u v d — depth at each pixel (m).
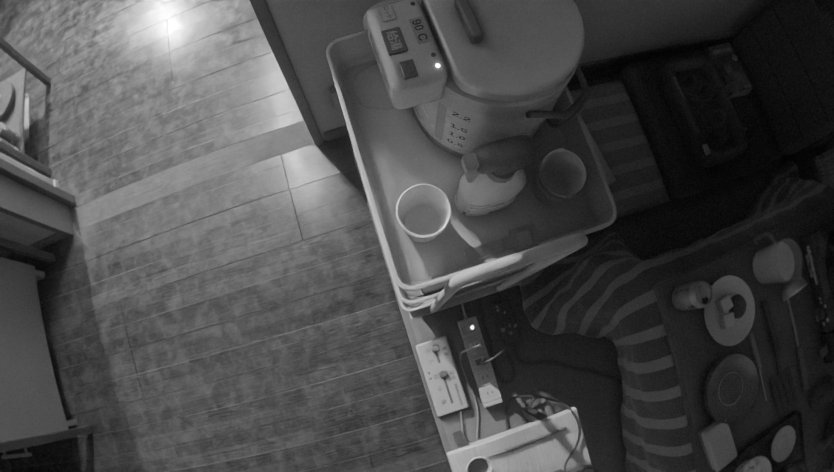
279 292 1.431
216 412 1.371
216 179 1.490
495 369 1.380
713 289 0.969
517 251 0.773
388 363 1.396
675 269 1.034
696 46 1.526
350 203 1.474
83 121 1.536
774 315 0.972
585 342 1.395
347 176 1.488
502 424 1.358
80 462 1.331
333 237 1.457
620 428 1.348
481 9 0.581
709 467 0.914
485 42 0.573
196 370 1.392
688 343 0.966
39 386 1.221
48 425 1.193
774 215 1.077
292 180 1.487
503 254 0.775
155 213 1.474
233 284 1.436
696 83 1.382
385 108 0.817
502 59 0.569
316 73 1.127
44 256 1.384
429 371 1.367
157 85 1.552
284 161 1.498
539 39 0.574
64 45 1.600
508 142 0.580
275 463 1.346
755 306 0.977
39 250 1.361
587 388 1.372
